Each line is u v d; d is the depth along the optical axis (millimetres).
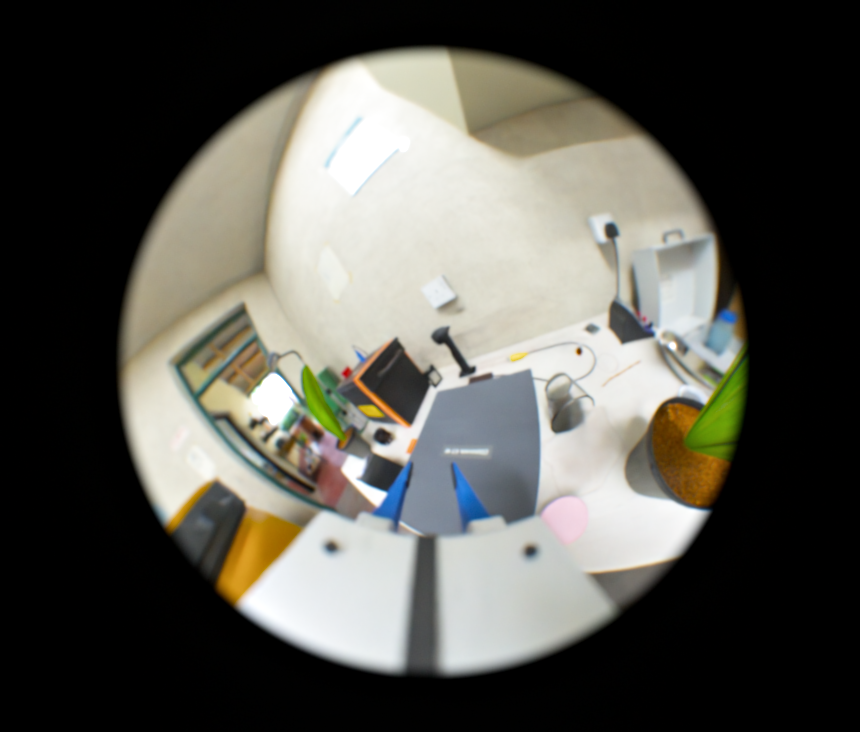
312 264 495
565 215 126
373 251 410
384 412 452
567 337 304
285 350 944
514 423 242
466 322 503
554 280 284
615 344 152
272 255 472
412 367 525
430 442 333
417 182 195
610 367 145
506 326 456
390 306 558
